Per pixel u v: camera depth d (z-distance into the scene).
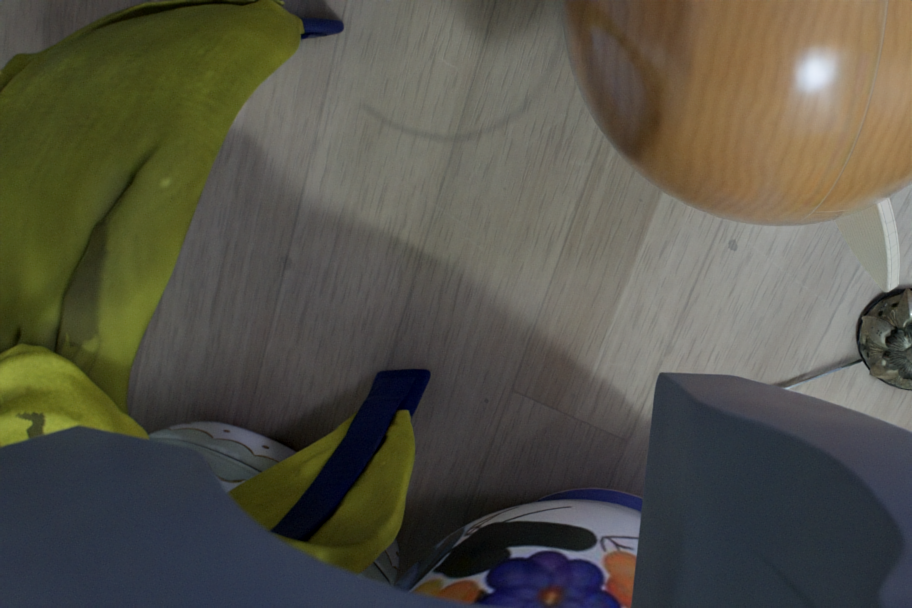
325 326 0.366
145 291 0.213
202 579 0.082
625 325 0.344
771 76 0.204
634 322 0.343
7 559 0.086
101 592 0.080
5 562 0.086
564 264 0.340
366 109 0.333
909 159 0.224
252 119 0.342
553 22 0.311
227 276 0.366
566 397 0.359
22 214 0.212
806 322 0.332
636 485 0.367
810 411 0.136
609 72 0.222
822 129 0.210
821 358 0.335
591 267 0.339
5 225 0.212
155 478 0.103
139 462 0.109
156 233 0.214
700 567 0.139
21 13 0.343
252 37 0.244
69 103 0.225
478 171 0.334
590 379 0.354
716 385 0.151
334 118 0.336
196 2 0.281
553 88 0.319
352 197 0.346
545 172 0.330
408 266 0.351
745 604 0.132
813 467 0.119
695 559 0.140
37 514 0.096
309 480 0.324
